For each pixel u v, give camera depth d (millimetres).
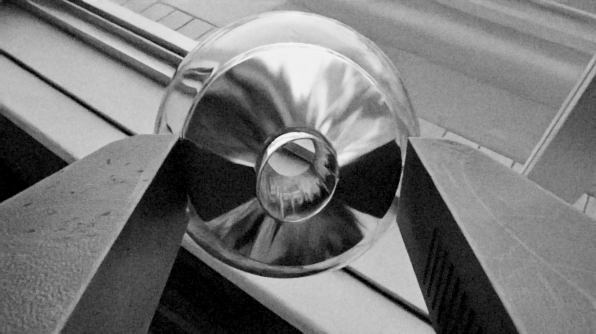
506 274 60
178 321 416
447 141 103
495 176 87
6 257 61
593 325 52
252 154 91
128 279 71
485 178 86
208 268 430
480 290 62
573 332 51
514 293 57
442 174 87
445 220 78
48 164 584
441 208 80
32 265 60
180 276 540
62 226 68
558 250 66
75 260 61
